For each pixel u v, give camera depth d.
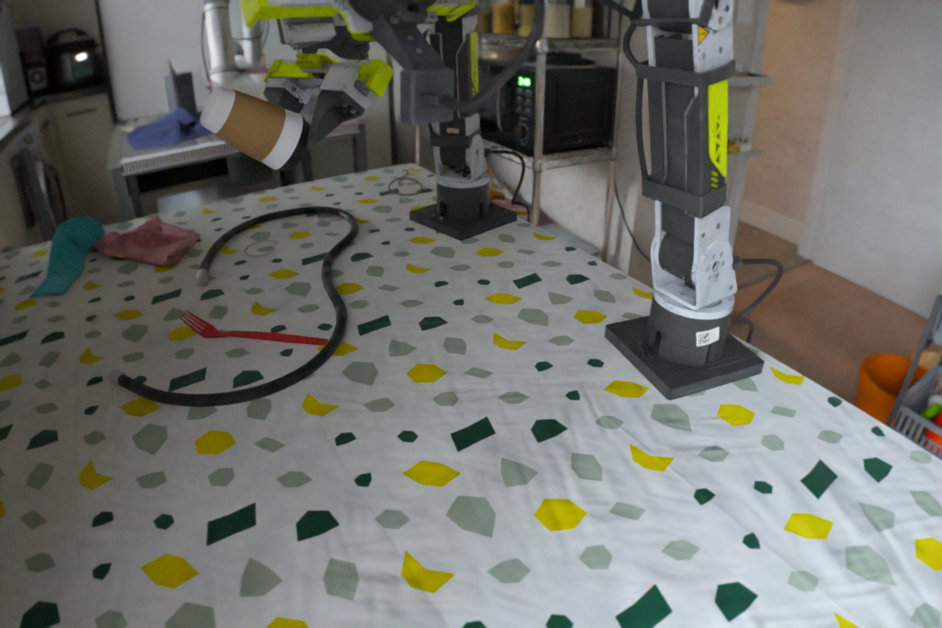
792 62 2.760
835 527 0.444
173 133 2.109
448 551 0.453
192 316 0.743
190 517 0.478
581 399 0.620
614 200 2.047
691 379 0.618
